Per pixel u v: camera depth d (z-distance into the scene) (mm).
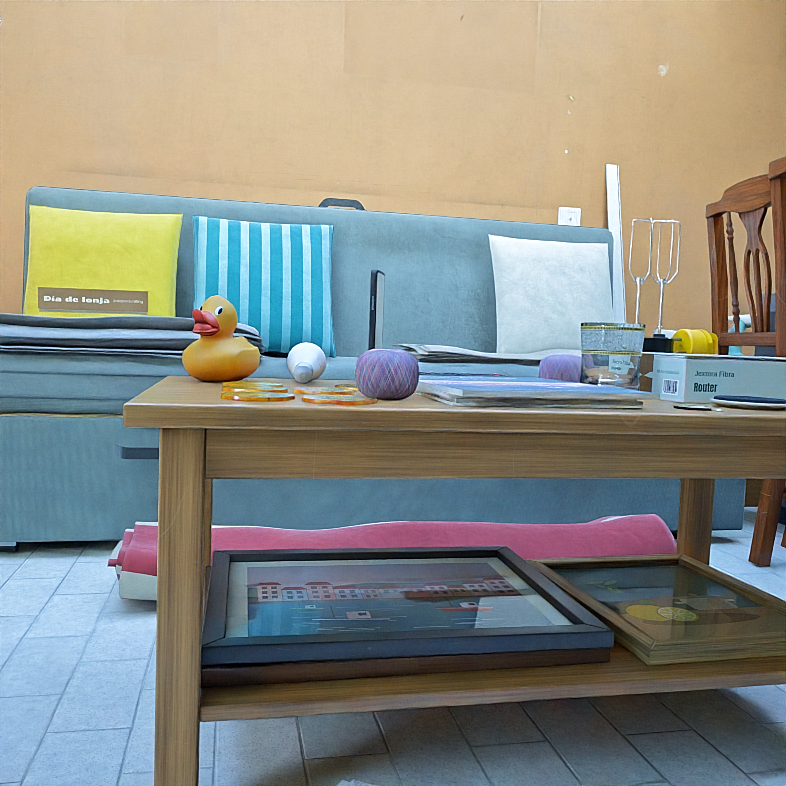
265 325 2140
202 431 685
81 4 2343
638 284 1184
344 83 2525
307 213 2338
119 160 2400
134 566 1262
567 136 2700
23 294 2198
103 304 1643
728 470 812
